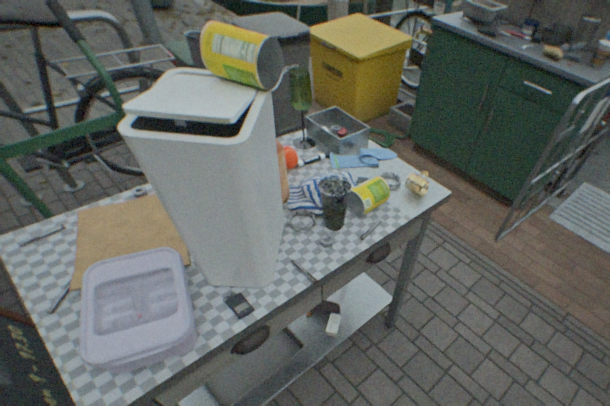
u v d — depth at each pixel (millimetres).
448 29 2005
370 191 861
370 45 2541
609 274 2096
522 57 1809
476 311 1804
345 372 1511
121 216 802
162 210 825
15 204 1906
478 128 2220
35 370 1060
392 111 2869
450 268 1984
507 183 2284
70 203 1958
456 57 2074
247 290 716
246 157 477
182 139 441
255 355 1303
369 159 1061
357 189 853
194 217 551
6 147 870
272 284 733
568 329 1800
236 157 466
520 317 1812
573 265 2110
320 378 1481
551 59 1785
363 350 1591
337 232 855
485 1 1998
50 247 728
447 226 2205
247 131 470
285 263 773
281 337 1363
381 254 950
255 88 545
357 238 850
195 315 666
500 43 1858
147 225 792
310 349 1349
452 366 1591
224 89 523
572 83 1725
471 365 1604
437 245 2084
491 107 2085
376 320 1699
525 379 1589
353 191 850
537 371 1623
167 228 794
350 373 1511
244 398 1204
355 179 1002
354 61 2484
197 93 495
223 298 694
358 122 1119
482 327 1744
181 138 442
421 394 1488
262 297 710
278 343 1345
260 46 491
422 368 1565
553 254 2152
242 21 2173
